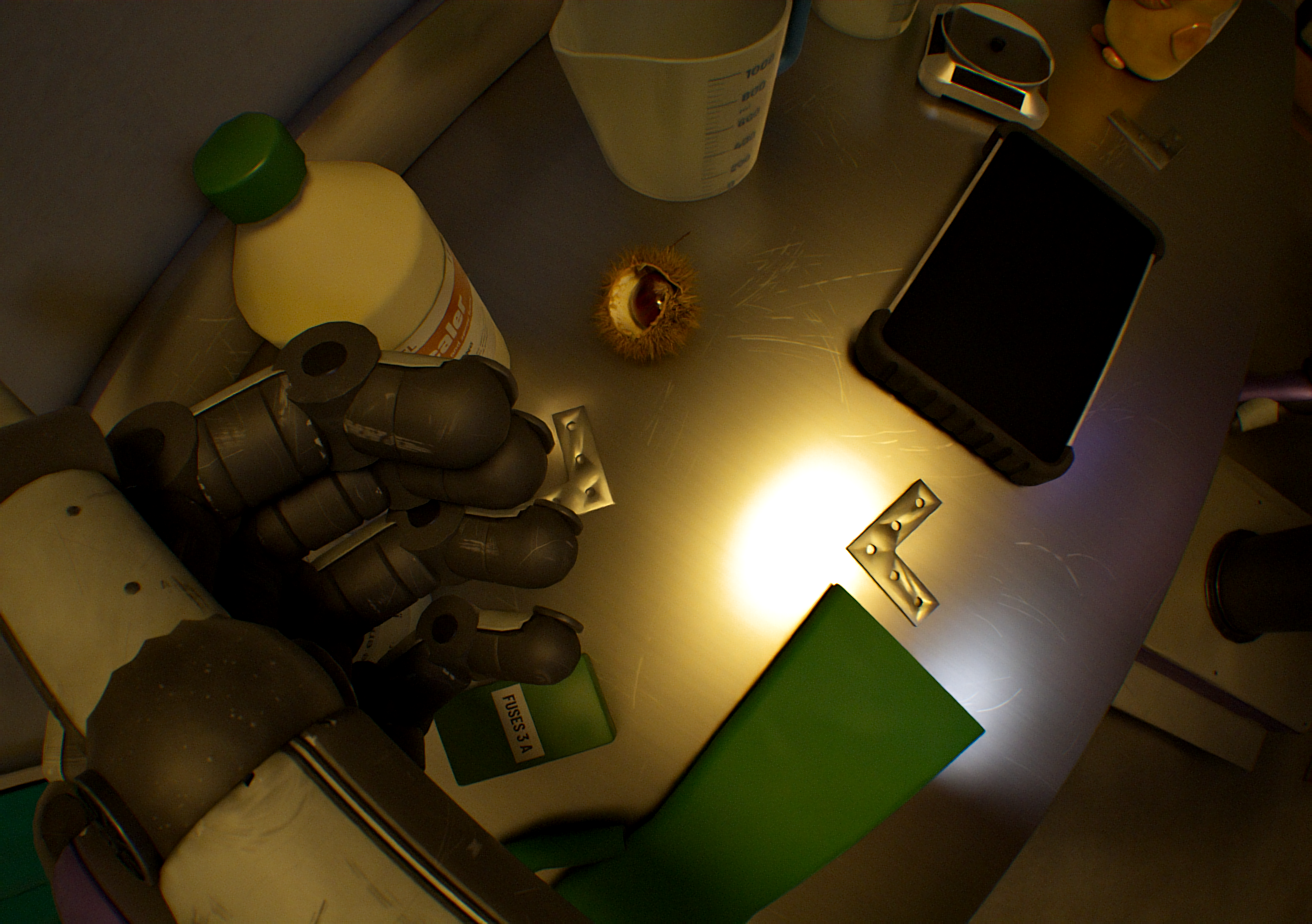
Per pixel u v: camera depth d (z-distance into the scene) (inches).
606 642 15.11
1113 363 15.62
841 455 15.56
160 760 2.55
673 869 13.38
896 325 14.60
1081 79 17.25
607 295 15.57
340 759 2.98
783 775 13.78
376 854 2.75
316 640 7.04
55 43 7.32
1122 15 15.51
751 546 15.31
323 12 12.12
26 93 7.46
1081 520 15.02
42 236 9.64
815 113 17.17
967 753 14.28
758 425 15.76
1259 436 49.84
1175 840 44.42
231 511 5.41
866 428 15.63
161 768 2.54
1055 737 14.20
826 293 16.23
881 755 13.81
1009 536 15.05
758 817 13.60
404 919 2.61
